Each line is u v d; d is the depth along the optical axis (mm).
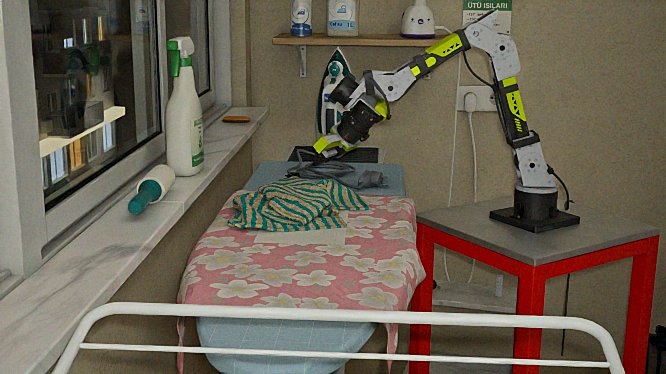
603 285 2814
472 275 2836
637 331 1865
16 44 1090
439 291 2568
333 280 1350
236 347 1105
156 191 1491
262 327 1168
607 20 2605
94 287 1106
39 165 1193
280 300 1264
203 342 1139
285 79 2715
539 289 1639
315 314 879
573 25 2615
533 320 865
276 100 2734
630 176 2719
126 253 1242
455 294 2545
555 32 2624
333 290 1307
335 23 2506
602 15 2602
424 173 2761
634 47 2619
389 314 875
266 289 1308
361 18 2652
